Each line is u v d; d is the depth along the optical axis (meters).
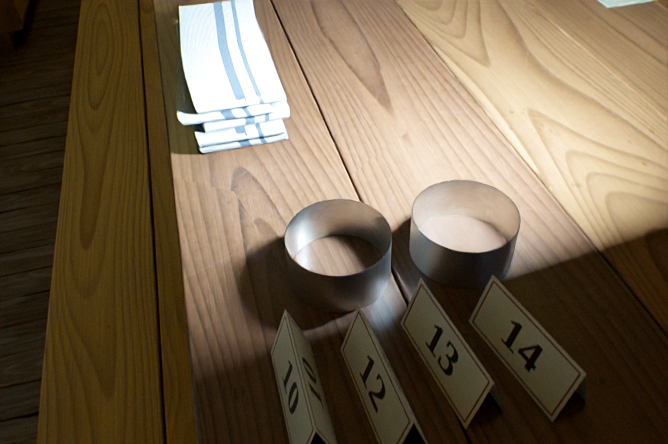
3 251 1.571
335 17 0.801
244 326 0.438
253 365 0.414
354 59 0.718
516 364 0.398
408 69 0.696
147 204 1.007
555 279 0.460
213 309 0.450
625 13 0.778
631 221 0.502
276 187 0.551
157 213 0.989
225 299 0.457
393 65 0.704
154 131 1.162
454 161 0.569
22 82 2.202
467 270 0.441
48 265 1.528
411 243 0.473
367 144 0.594
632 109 0.620
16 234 1.616
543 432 0.372
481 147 0.583
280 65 0.715
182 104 0.566
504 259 0.446
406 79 0.680
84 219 0.986
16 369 1.306
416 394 0.394
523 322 0.390
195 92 0.557
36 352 1.337
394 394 0.353
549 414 0.378
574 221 0.508
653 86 0.650
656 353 0.409
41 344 1.352
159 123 1.181
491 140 0.590
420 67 0.698
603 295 0.447
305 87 0.677
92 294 0.869
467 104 0.638
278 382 0.400
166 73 0.709
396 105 0.643
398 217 0.515
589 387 0.393
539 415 0.380
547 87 0.656
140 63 1.359
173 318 0.831
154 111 1.213
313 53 0.733
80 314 0.843
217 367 0.414
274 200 0.538
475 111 0.628
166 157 1.100
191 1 0.854
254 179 0.561
